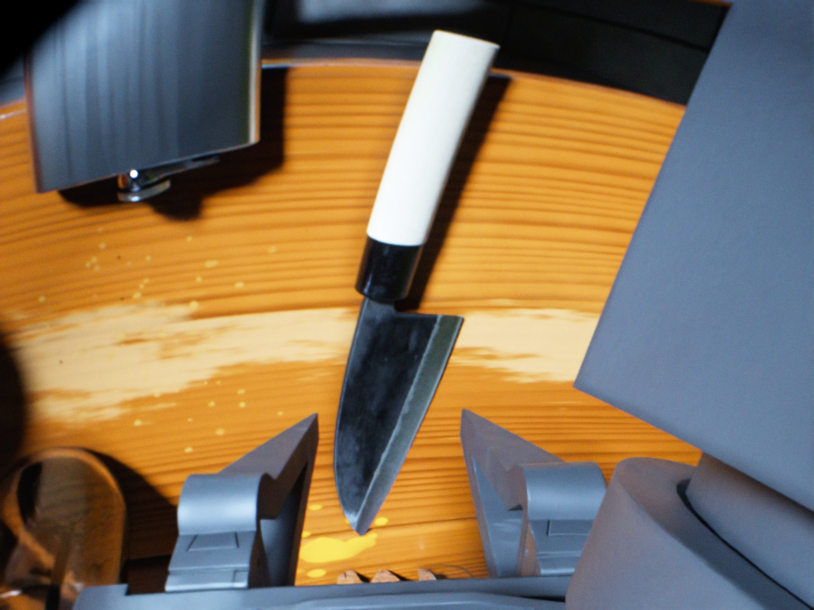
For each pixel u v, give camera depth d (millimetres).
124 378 261
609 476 441
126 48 135
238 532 143
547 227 291
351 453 345
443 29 825
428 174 232
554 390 372
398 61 224
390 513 396
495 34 861
